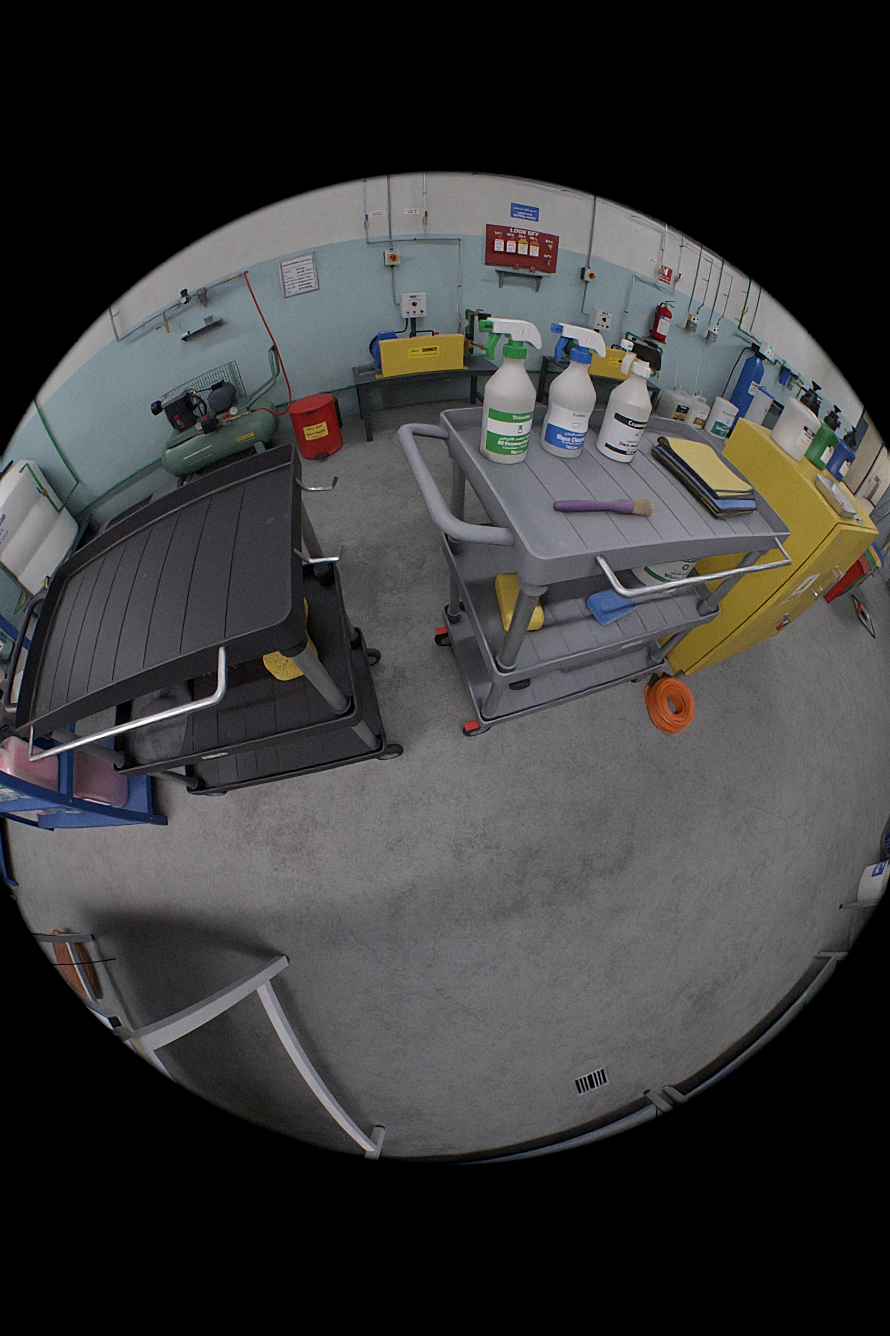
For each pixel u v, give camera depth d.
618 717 1.233
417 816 1.094
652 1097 0.386
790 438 0.488
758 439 0.561
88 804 0.631
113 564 0.482
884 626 1.545
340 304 1.368
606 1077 0.567
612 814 1.082
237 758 0.994
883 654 1.389
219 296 0.935
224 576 0.444
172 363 1.206
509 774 1.153
